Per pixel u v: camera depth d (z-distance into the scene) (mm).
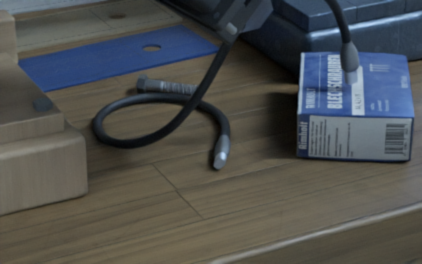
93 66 1062
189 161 912
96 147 932
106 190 873
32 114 844
